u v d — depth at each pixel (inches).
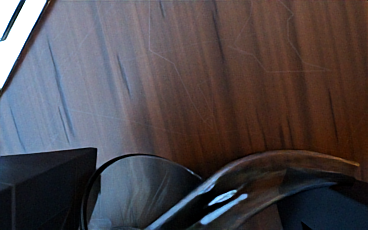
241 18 4.59
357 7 4.38
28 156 3.69
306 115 4.55
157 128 4.82
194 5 4.66
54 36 4.94
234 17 4.60
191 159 4.79
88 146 4.98
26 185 2.93
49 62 4.97
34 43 4.98
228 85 4.66
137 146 4.88
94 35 4.86
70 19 4.89
